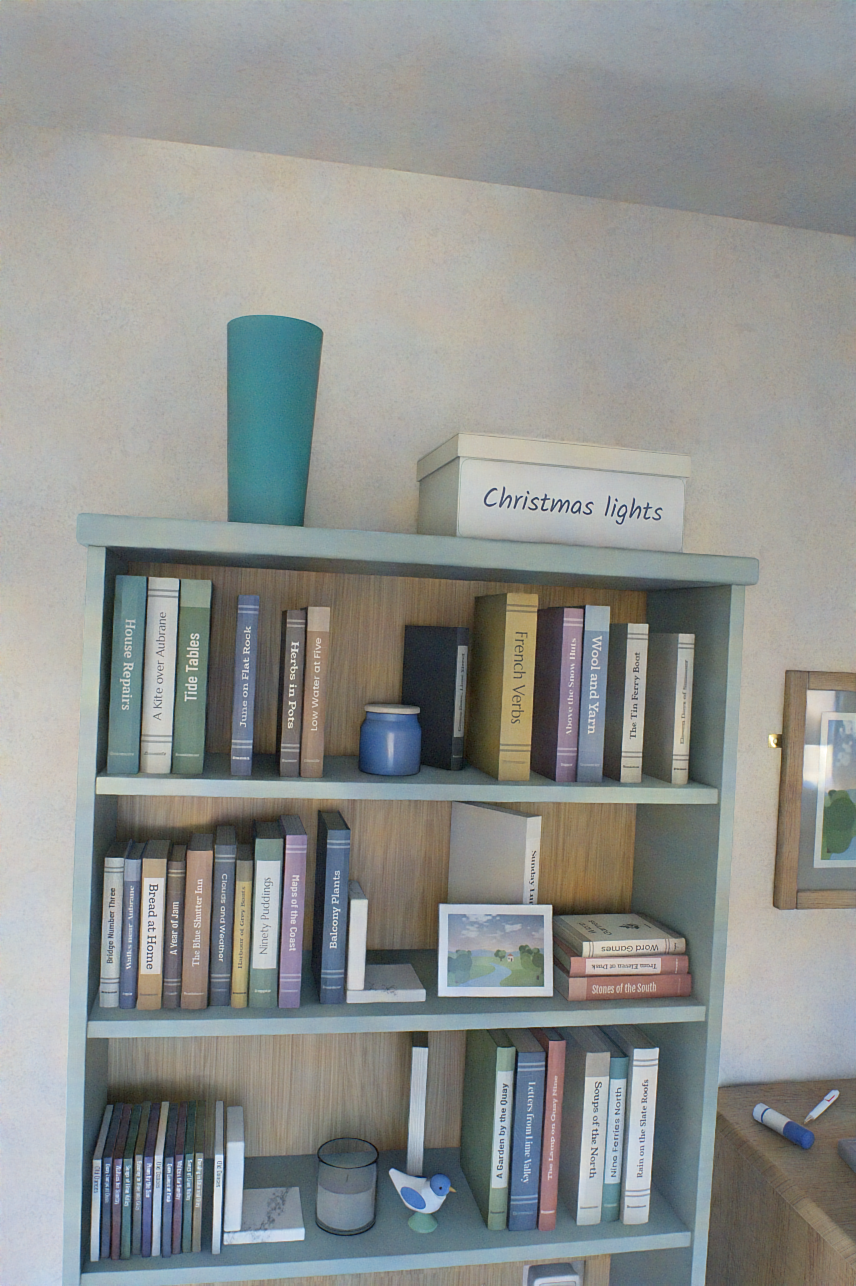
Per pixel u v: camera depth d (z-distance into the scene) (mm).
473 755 1397
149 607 1184
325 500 1460
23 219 1376
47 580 1388
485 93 1250
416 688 1404
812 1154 1358
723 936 1277
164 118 1346
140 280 1407
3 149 1369
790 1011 1612
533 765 1372
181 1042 1407
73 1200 1127
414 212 1481
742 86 1199
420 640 1401
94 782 1128
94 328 1396
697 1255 1276
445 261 1491
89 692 1126
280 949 1224
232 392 1244
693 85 1204
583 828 1518
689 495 1569
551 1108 1274
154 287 1411
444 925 1289
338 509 1464
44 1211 1394
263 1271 1177
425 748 1383
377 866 1458
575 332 1530
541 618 1368
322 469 1459
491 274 1504
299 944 1215
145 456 1411
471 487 1224
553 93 1241
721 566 1256
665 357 1559
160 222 1411
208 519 1429
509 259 1509
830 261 1613
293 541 1154
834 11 1041
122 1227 1167
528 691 1272
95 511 1399
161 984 1186
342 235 1461
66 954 1397
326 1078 1447
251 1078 1426
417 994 1253
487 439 1223
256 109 1314
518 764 1270
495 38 1130
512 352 1512
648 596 1526
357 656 1449
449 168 1461
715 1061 1277
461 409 1497
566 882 1513
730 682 1275
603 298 1538
